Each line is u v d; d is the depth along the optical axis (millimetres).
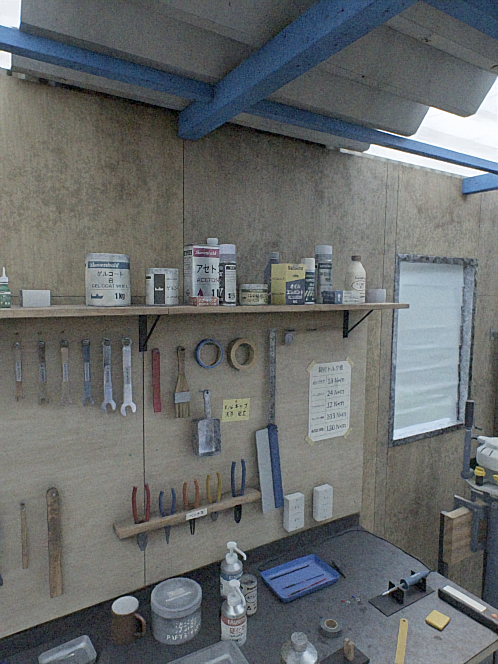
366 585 1533
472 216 2192
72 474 1250
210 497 1443
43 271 1209
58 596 1258
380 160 1835
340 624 1329
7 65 1089
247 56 1128
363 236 1820
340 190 1736
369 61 1091
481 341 2320
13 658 1224
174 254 1400
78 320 1224
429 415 2213
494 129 1679
